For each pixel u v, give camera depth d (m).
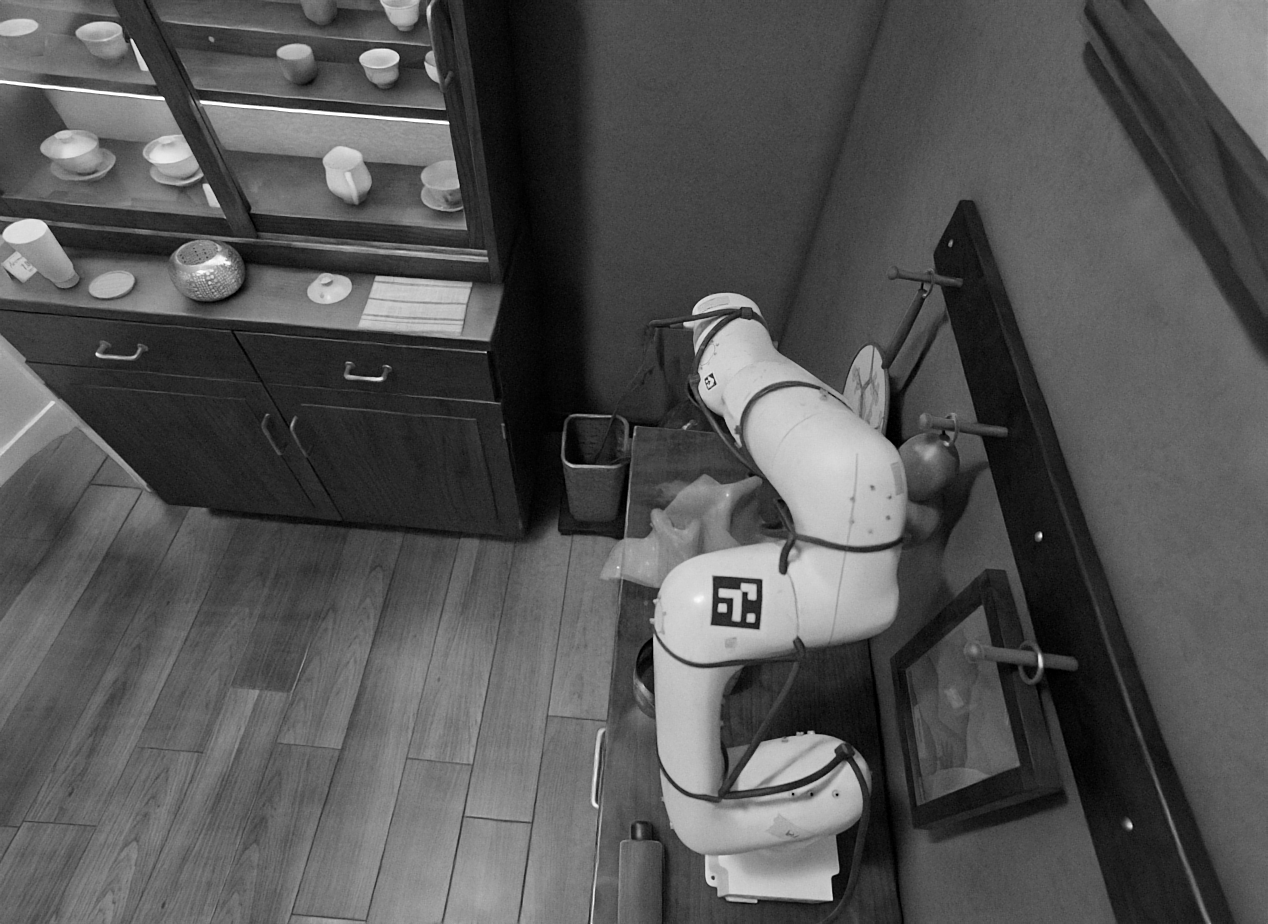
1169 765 0.406
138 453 1.595
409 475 1.574
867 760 0.827
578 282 1.623
